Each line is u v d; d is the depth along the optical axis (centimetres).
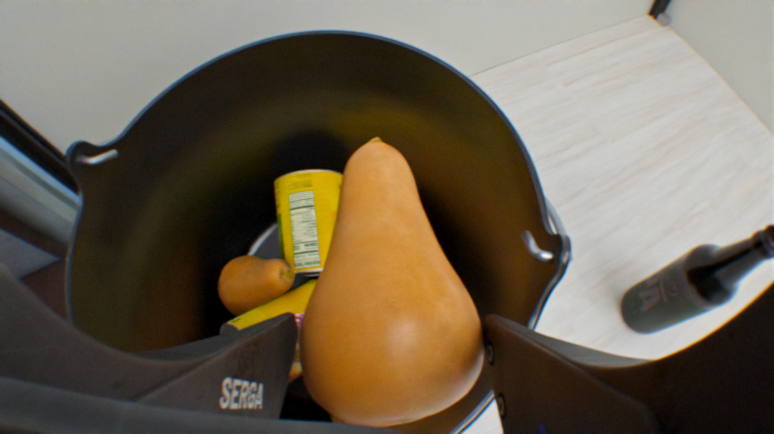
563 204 49.2
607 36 61.5
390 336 11.5
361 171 16.8
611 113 54.7
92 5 27.6
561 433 7.5
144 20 31.2
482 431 39.2
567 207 49.0
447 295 12.8
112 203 30.6
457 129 33.3
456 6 45.9
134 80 35.5
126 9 29.5
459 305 12.9
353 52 33.6
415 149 39.3
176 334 34.2
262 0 35.1
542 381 8.7
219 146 38.4
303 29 39.9
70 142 37.1
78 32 28.8
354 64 34.6
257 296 38.7
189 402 6.7
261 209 47.5
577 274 45.4
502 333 11.7
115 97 35.9
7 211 105.0
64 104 33.4
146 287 33.0
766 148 50.7
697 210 47.5
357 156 17.6
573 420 7.1
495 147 30.2
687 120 53.6
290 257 40.4
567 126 54.1
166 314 34.3
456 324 12.3
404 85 34.3
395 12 43.1
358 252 13.9
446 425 21.8
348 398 11.8
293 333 13.7
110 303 28.2
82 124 36.2
